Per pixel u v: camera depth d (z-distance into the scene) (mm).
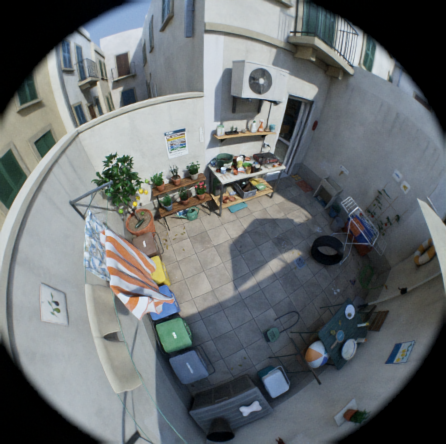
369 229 1766
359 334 1009
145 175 2005
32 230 392
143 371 816
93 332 410
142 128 1442
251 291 2095
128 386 344
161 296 1056
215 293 2072
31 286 290
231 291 2094
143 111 1274
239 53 1002
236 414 740
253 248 2498
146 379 763
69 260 692
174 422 504
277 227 2754
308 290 2073
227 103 1623
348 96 1412
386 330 735
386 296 1272
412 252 1206
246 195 2775
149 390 673
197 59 1075
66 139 778
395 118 788
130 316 1226
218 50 920
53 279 476
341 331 1082
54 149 683
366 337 973
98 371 413
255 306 1967
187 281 2156
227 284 2153
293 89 1641
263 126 2166
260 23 570
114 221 1840
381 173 1607
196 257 2381
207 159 2309
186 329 1516
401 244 1477
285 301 1994
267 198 3179
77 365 308
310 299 1985
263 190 2995
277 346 1612
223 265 2321
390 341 538
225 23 571
